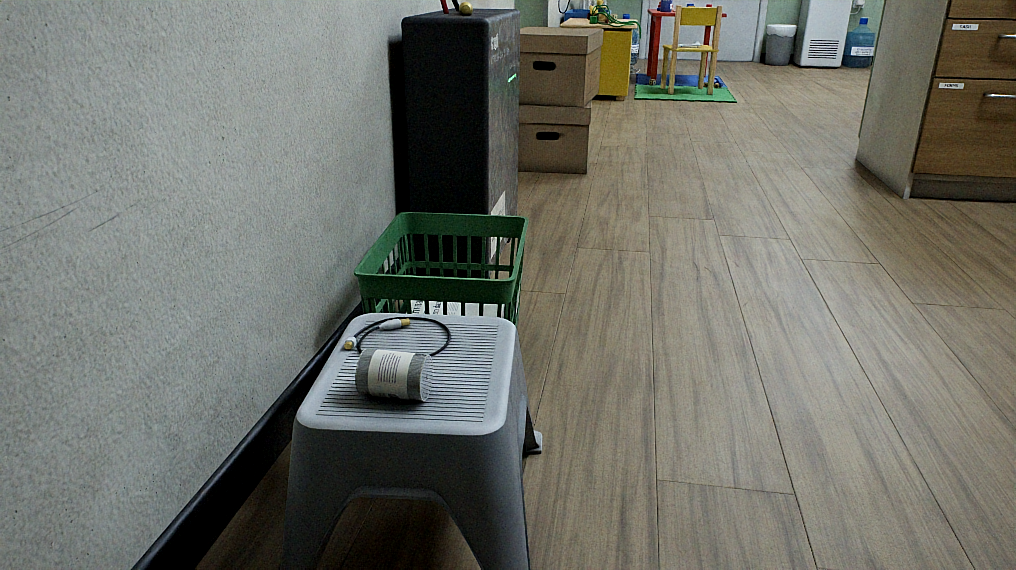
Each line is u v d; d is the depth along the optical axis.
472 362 0.931
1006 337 1.517
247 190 0.995
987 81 2.258
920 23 2.407
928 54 2.323
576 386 1.320
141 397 0.802
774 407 1.262
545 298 1.675
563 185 2.567
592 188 2.534
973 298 1.698
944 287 1.757
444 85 1.521
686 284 1.759
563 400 1.276
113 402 0.758
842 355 1.437
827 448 1.154
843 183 2.628
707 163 2.886
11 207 0.614
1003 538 0.973
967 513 1.017
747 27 6.150
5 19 0.595
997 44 2.216
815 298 1.690
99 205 0.717
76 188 0.685
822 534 0.976
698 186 2.571
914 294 1.716
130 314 0.774
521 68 2.617
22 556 0.653
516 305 1.353
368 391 0.834
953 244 2.040
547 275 1.802
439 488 0.808
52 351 0.670
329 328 1.315
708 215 2.263
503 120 1.718
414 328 1.019
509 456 0.819
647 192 2.495
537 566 0.919
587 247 1.989
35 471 0.661
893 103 2.602
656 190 2.519
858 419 1.230
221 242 0.940
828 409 1.258
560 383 1.329
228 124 0.936
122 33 0.731
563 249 1.973
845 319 1.588
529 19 4.170
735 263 1.890
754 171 2.776
